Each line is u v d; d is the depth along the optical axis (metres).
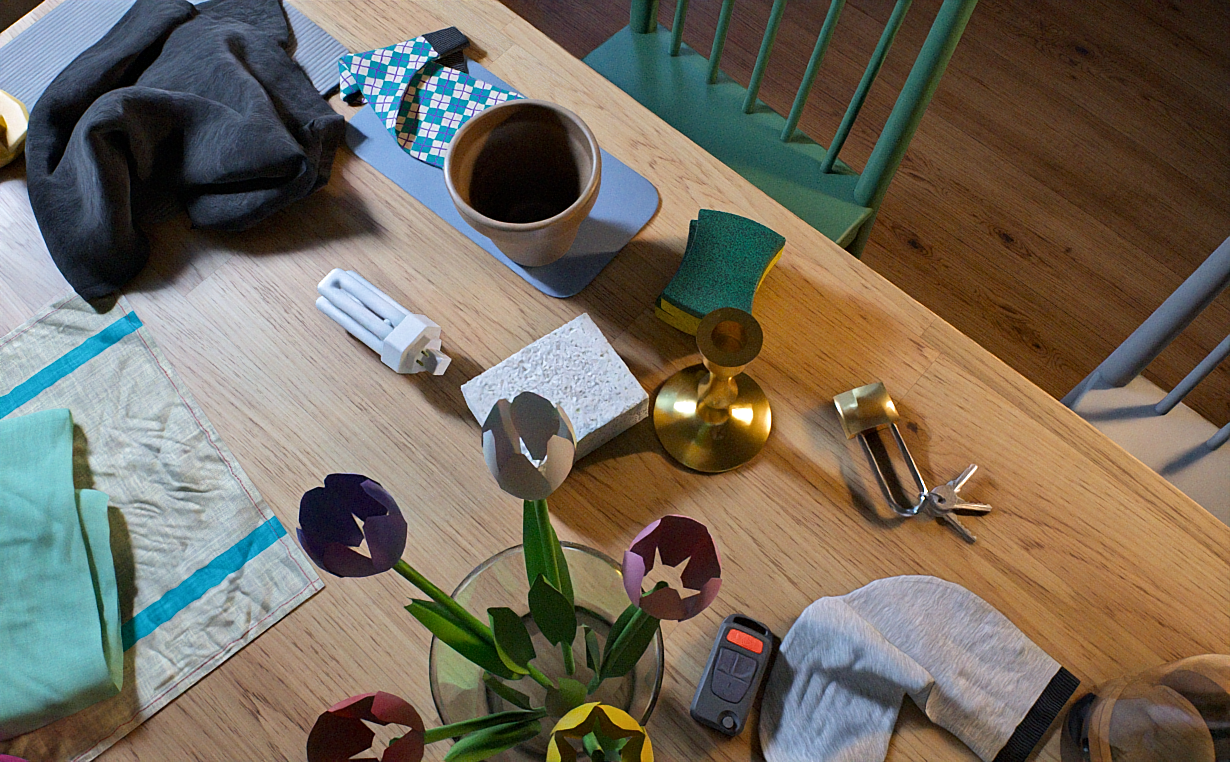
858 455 0.726
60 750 0.645
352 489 0.352
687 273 0.726
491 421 0.355
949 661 0.660
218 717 0.655
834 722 0.646
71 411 0.742
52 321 0.772
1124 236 1.655
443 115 0.844
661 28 1.253
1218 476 1.014
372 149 0.834
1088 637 0.673
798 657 0.661
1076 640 0.672
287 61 0.852
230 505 0.712
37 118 0.809
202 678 0.665
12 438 0.711
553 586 0.434
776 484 0.717
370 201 0.816
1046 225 1.664
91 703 0.645
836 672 0.652
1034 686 0.658
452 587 0.689
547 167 0.776
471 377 0.752
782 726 0.649
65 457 0.705
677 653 0.670
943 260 1.638
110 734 0.650
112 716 0.654
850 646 0.640
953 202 1.683
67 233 0.768
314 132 0.814
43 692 0.638
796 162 1.171
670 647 0.672
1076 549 0.697
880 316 0.771
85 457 0.727
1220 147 1.728
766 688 0.658
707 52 1.815
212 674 0.667
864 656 0.635
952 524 0.703
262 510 0.710
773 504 0.711
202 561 0.696
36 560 0.676
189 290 0.783
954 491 0.705
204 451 0.729
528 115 0.738
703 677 0.651
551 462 0.335
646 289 0.782
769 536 0.702
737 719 0.640
